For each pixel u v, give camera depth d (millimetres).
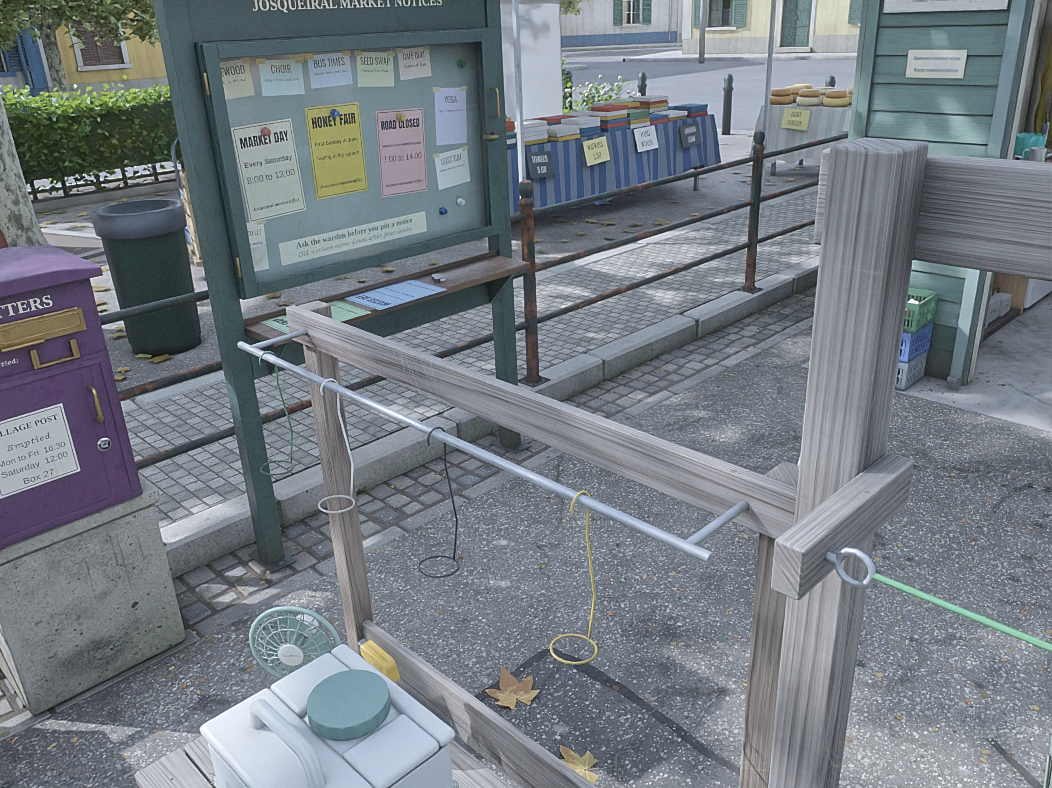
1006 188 511
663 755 2268
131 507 2511
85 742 2386
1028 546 3063
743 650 2626
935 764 2209
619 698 2462
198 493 3397
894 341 574
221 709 2482
